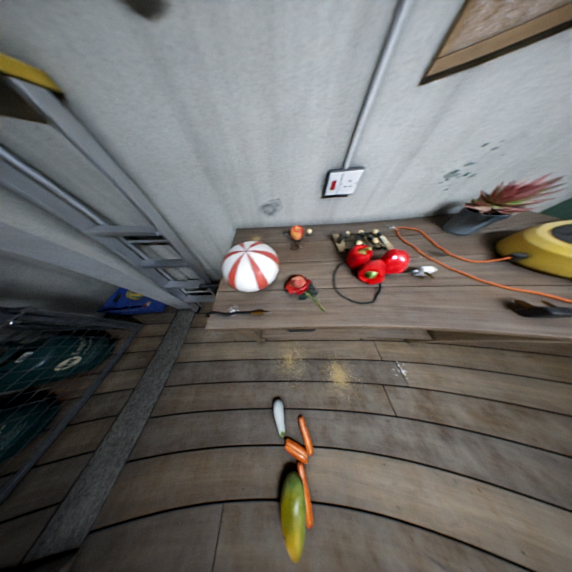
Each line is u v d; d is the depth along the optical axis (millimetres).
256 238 720
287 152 506
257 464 817
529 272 518
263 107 428
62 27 386
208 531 748
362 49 376
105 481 857
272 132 466
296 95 413
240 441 863
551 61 441
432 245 618
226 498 778
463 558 723
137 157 535
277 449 838
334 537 723
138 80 413
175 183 596
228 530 743
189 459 849
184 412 953
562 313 400
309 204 671
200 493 793
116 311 1291
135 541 765
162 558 738
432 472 808
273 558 710
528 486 817
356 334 975
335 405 925
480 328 416
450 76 422
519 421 921
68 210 629
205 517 763
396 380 992
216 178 575
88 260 713
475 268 536
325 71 390
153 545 753
